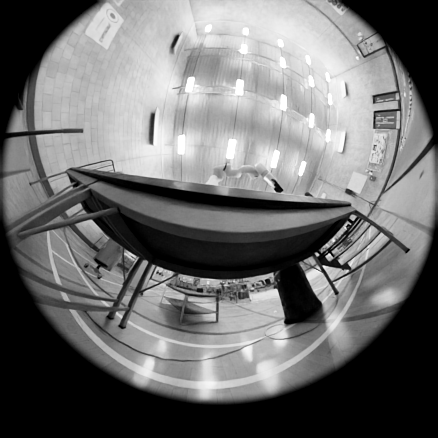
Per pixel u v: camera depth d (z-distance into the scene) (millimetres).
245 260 523
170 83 2753
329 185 4637
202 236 143
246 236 142
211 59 2485
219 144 6058
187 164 6736
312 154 5680
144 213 132
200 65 2805
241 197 206
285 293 311
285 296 282
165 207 167
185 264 600
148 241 463
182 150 5088
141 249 398
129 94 1148
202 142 5998
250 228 147
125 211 133
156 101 2695
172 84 2976
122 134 1763
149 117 2816
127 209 129
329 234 439
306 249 653
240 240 148
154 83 1836
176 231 141
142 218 135
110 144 1391
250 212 196
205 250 424
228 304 1046
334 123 2820
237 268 623
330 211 199
